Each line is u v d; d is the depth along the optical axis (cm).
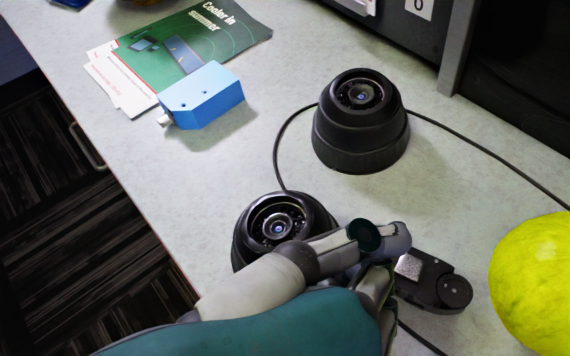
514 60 36.4
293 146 42.7
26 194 162.3
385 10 45.5
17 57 186.9
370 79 38.2
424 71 47.0
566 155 37.8
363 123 35.7
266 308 13.6
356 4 45.9
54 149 175.3
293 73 49.5
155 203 40.4
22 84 194.6
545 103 36.4
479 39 38.0
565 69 33.1
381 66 48.4
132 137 46.1
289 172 40.7
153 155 44.1
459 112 42.8
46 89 200.3
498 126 41.1
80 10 63.7
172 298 130.1
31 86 197.6
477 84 41.4
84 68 54.7
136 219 149.4
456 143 40.5
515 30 34.6
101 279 136.8
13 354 125.5
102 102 50.2
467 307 31.3
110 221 150.1
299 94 47.2
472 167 38.6
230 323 12.8
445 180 38.1
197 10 59.2
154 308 128.8
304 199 30.5
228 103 46.2
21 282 139.5
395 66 48.1
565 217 26.3
